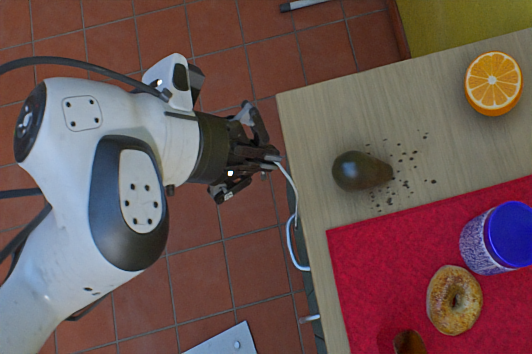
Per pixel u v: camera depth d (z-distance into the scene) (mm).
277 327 1697
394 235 908
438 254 898
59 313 517
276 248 1762
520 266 754
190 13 1995
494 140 952
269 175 1829
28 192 477
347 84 986
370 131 962
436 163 944
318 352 1530
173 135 555
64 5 2015
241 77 1923
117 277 476
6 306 478
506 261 757
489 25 1240
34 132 460
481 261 824
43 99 467
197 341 1690
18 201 1821
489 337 862
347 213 924
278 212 1793
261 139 688
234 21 1983
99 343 1695
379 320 872
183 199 1811
